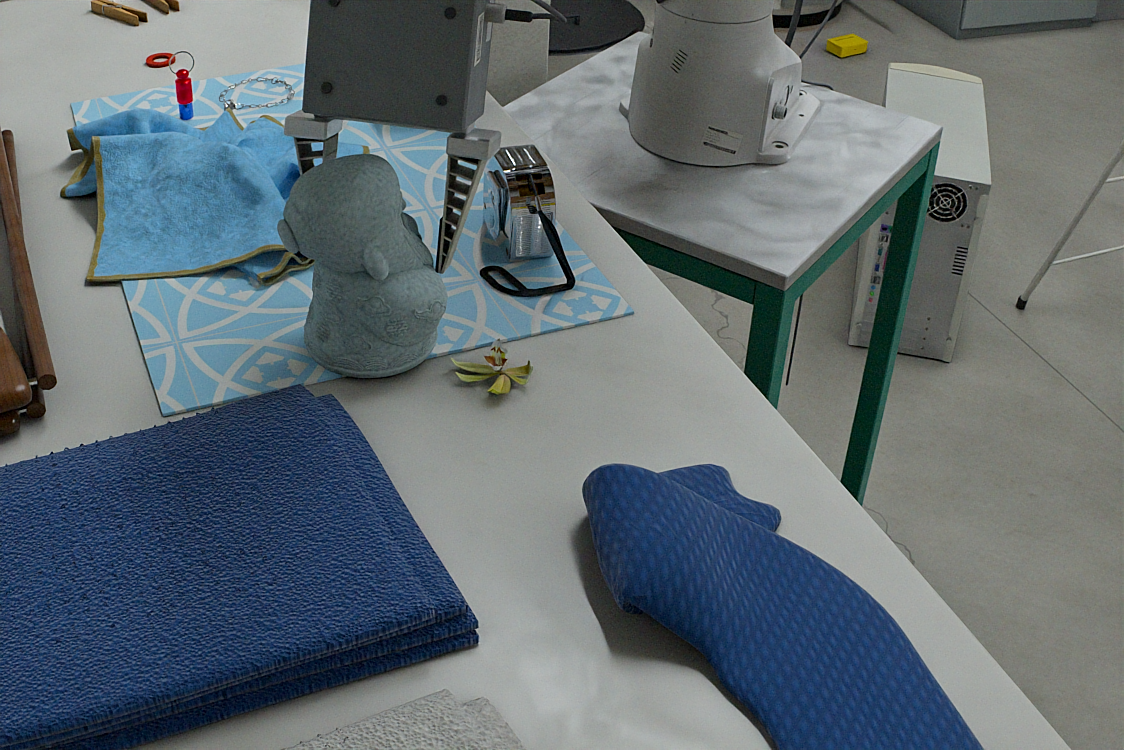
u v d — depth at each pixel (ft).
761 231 3.983
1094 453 7.222
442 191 3.180
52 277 2.844
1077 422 7.443
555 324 2.760
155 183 3.008
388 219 2.446
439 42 2.430
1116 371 7.863
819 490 2.393
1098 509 6.846
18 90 3.600
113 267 2.859
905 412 7.459
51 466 2.258
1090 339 8.127
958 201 7.344
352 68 2.462
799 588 2.152
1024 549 6.589
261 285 2.833
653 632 2.108
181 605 2.010
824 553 2.264
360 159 2.459
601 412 2.548
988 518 6.771
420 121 2.478
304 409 2.395
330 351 2.572
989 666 2.063
